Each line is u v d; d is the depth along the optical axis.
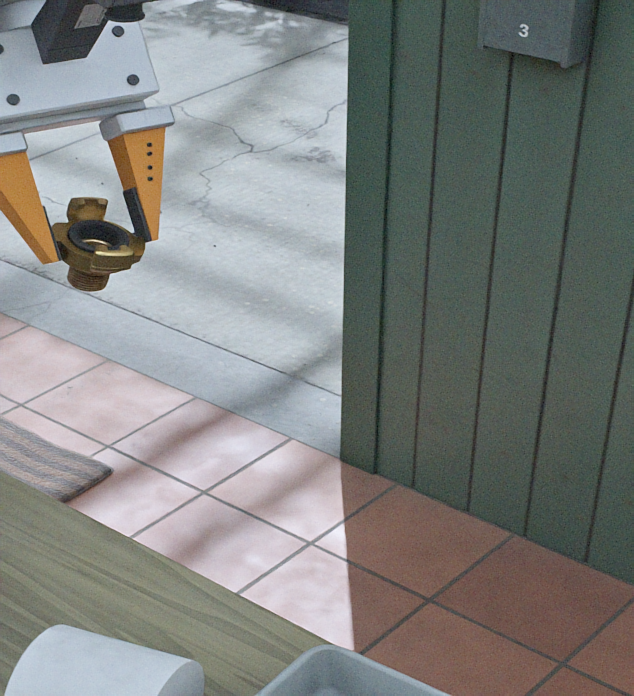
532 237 1.766
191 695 0.575
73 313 2.655
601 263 1.719
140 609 0.662
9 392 2.423
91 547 0.702
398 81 1.777
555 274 1.773
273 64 3.766
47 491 2.163
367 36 1.761
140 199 0.731
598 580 1.970
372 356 2.054
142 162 0.729
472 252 1.842
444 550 2.034
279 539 2.065
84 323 2.622
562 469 1.938
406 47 1.741
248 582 1.986
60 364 2.497
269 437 2.288
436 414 2.043
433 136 1.786
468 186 1.791
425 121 1.781
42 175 3.192
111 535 0.709
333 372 2.450
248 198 3.060
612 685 1.798
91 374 2.466
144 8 4.203
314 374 2.446
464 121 1.742
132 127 0.722
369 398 2.106
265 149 3.284
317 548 2.046
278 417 2.340
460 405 2.002
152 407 2.372
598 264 1.723
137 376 2.456
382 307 2.001
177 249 2.863
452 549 2.036
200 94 3.593
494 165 1.747
